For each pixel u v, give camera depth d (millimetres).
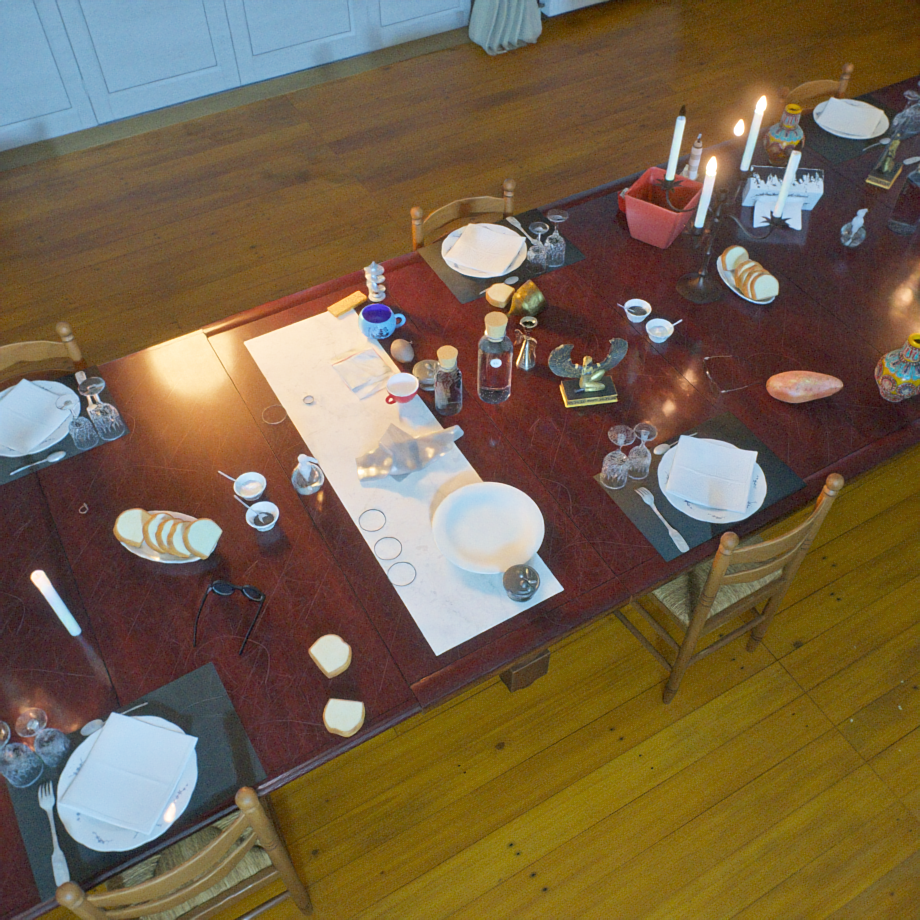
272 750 1860
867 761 2626
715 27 5468
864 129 3294
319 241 4148
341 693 1940
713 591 2220
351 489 2284
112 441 2385
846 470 2329
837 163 3205
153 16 4536
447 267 2836
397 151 4615
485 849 2469
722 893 2400
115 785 1796
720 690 2764
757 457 2353
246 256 4078
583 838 2488
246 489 2256
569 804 2546
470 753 2638
